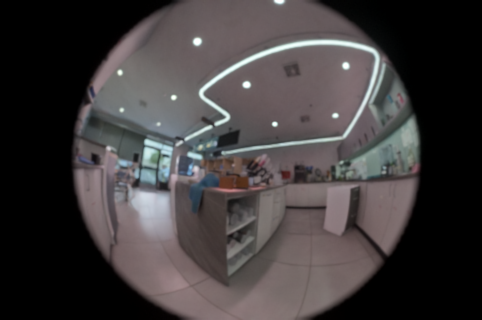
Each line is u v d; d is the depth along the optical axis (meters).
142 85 1.084
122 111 1.475
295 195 2.928
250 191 0.733
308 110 2.197
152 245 0.501
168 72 1.112
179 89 1.678
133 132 2.599
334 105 1.700
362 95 0.912
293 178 3.615
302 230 1.349
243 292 0.264
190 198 0.699
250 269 0.578
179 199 0.844
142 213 1.077
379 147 0.773
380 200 0.332
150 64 0.698
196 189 0.649
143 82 1.021
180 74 1.273
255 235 0.825
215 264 0.441
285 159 4.288
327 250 0.596
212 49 0.898
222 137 3.614
